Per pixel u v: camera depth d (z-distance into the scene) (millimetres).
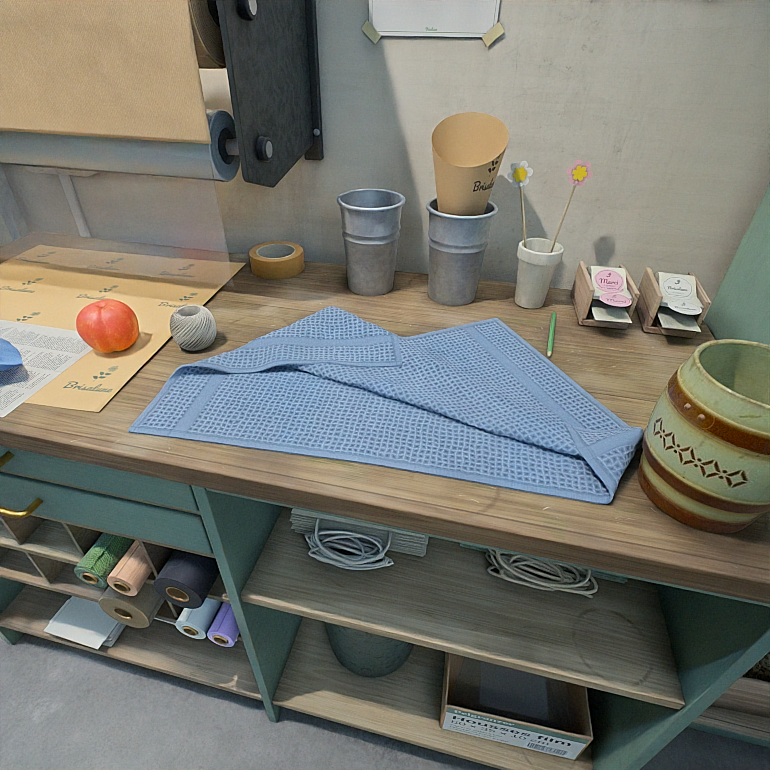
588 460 547
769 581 457
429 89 843
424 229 991
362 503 529
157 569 831
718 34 715
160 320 835
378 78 851
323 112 905
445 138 804
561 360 750
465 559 852
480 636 746
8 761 1067
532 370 723
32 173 1130
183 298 901
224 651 1143
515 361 742
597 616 773
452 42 796
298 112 833
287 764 1068
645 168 837
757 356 491
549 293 935
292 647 1152
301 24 793
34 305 874
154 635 1171
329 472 560
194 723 1129
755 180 810
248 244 1107
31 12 617
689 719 685
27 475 726
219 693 1179
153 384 690
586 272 847
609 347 782
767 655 1053
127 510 708
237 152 721
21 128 713
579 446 566
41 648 1259
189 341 737
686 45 731
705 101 765
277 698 1065
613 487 522
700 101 766
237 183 1027
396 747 1096
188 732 1114
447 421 629
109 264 1022
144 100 647
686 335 802
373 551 817
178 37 594
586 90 792
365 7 796
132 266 1015
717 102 762
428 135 886
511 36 773
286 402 657
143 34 601
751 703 1023
